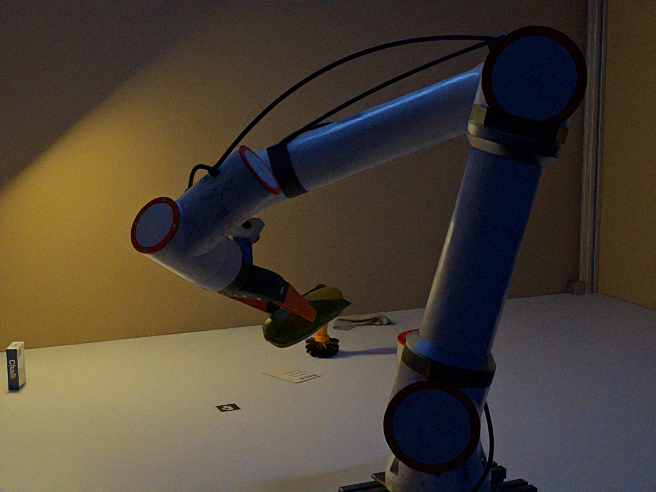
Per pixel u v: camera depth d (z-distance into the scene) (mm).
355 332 2494
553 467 1612
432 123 1317
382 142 1331
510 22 2739
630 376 2106
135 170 2397
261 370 2169
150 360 2254
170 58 2391
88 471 1609
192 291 2496
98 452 1692
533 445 1710
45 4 2263
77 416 1877
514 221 1182
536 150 1151
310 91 2541
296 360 2246
